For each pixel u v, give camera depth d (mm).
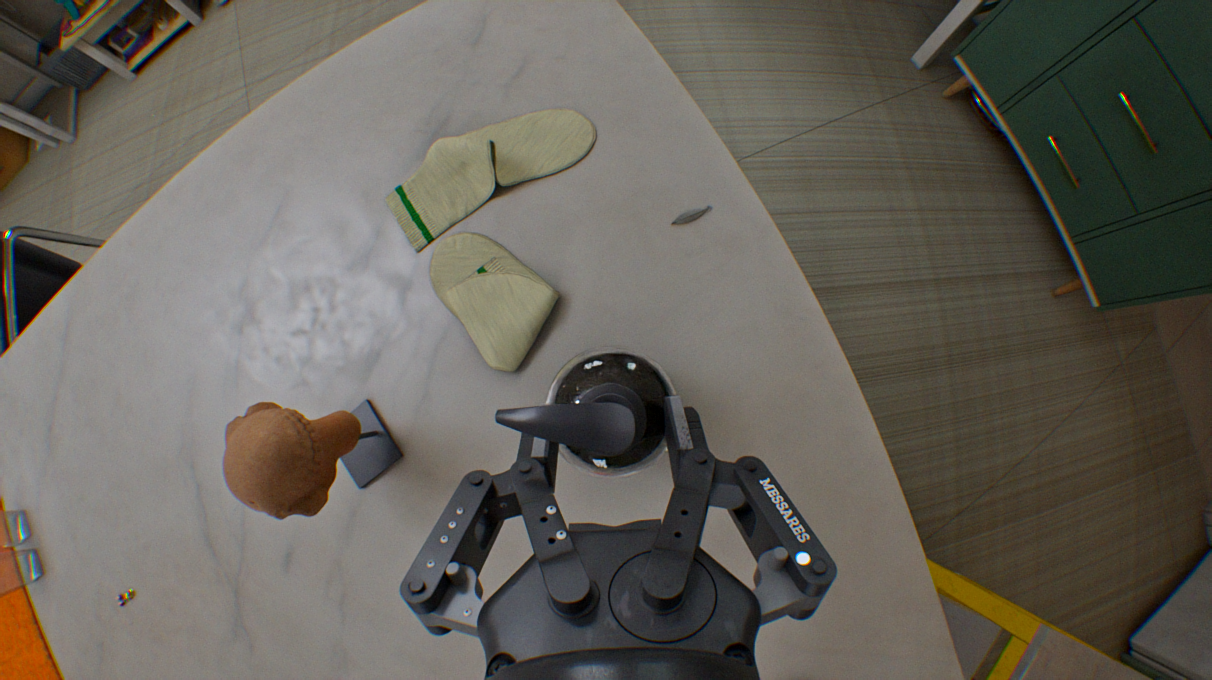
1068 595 923
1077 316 1015
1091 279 844
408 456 332
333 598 323
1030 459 986
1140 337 987
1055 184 846
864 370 1051
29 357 375
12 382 374
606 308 334
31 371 372
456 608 120
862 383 1048
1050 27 654
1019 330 1028
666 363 328
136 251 373
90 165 1309
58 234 632
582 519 320
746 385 323
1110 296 801
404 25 375
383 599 321
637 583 119
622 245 338
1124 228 702
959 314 1046
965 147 1092
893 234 1080
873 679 289
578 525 142
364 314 345
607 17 362
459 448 330
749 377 324
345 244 352
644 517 318
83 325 370
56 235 627
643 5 1192
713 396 324
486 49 365
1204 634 674
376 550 325
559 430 149
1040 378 1008
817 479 313
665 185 341
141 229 375
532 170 346
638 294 334
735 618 106
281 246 357
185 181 376
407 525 326
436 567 126
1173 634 744
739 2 1179
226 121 1254
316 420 260
